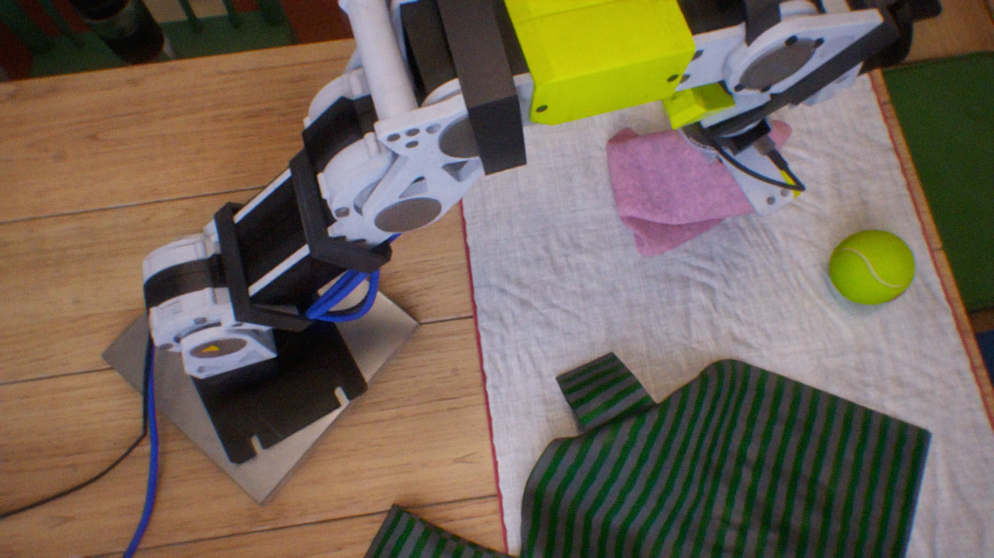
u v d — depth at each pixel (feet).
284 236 1.317
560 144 2.180
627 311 2.020
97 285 2.056
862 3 1.189
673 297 2.032
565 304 2.027
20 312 2.033
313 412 1.863
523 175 2.150
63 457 1.911
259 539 1.846
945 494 1.866
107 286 2.055
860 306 2.020
